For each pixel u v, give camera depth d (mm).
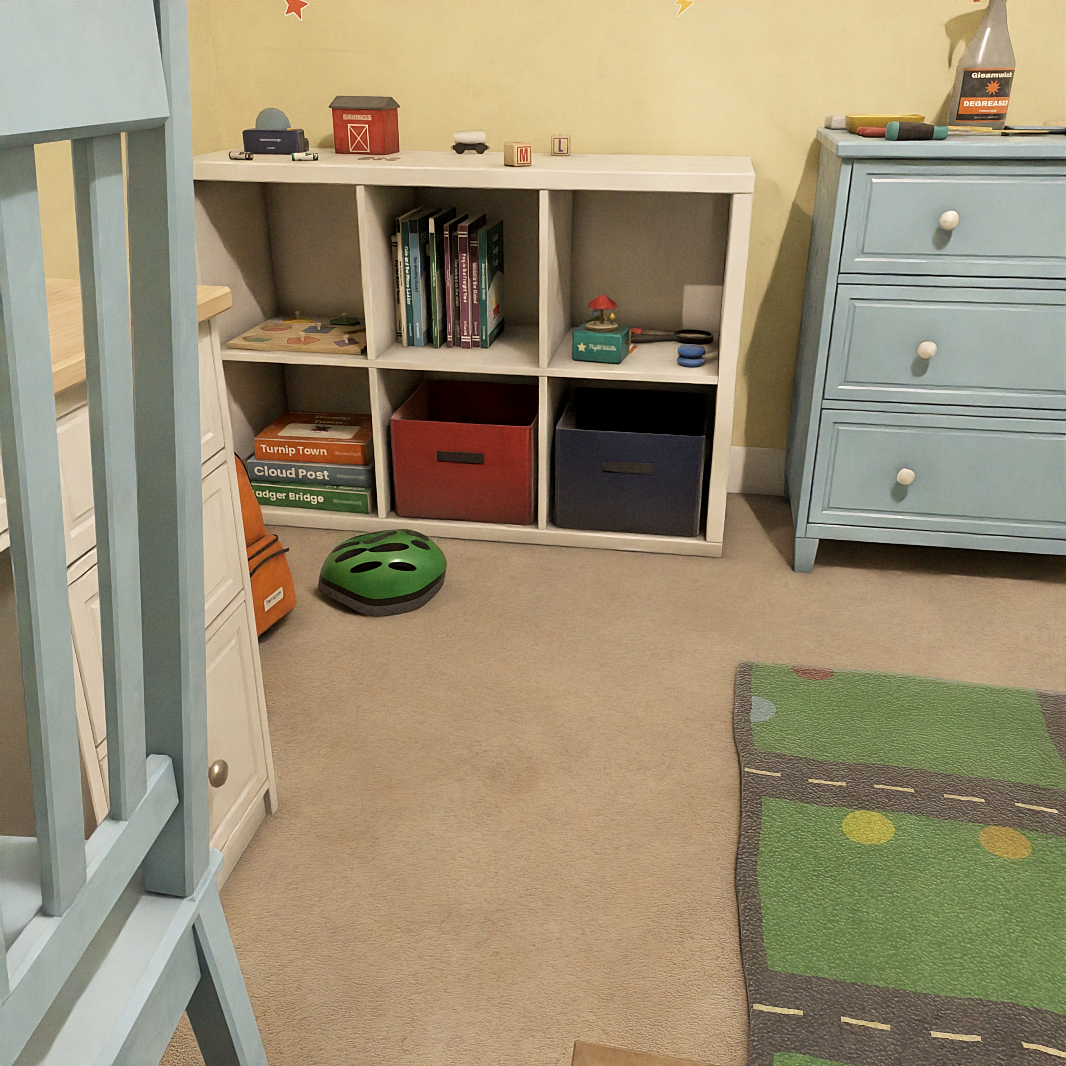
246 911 1240
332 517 2223
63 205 1754
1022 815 1393
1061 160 1685
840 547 2167
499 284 2211
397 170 1901
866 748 1524
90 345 486
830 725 1576
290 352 2112
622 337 2023
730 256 1869
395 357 2082
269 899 1257
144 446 576
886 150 1705
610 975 1155
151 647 631
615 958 1177
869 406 1895
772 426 2374
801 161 2136
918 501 1955
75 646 916
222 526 1185
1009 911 1238
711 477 2049
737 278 1883
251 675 1288
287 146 2095
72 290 1096
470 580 2023
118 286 492
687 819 1390
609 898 1259
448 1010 1112
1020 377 1833
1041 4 1963
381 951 1185
